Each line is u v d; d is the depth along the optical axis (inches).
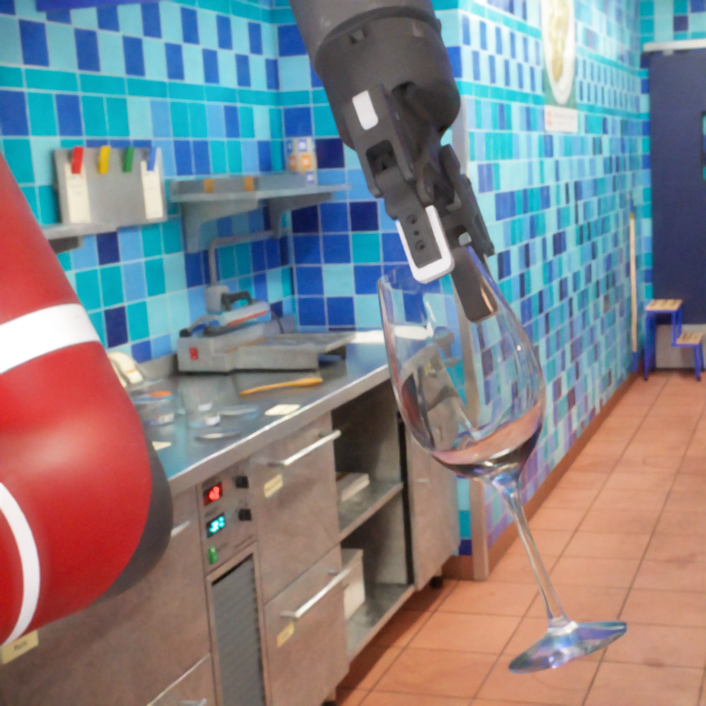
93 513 31.81
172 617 89.25
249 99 151.17
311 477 114.02
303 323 164.30
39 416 33.30
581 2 230.69
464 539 164.23
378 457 143.66
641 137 307.99
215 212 134.02
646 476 213.77
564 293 216.57
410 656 140.51
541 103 197.08
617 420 259.70
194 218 134.85
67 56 114.14
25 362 33.98
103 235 120.15
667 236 309.29
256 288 153.43
